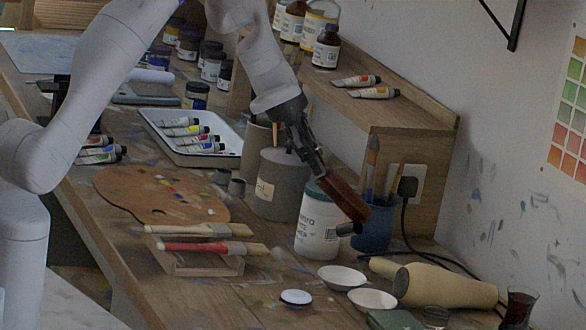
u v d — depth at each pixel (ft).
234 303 7.985
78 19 13.654
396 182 9.031
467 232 9.521
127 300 8.094
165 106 11.257
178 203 9.221
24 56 11.712
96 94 6.436
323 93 9.721
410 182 9.301
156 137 10.315
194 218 9.033
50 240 11.084
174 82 11.974
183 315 7.679
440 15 9.841
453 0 9.694
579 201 8.456
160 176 9.592
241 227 8.718
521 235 8.976
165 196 9.289
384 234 9.140
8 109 10.914
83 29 13.340
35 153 6.241
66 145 6.361
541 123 8.792
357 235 9.144
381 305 8.395
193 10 13.335
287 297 8.048
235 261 8.370
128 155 9.952
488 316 8.650
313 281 8.544
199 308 7.813
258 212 9.362
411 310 8.466
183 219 8.973
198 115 10.942
